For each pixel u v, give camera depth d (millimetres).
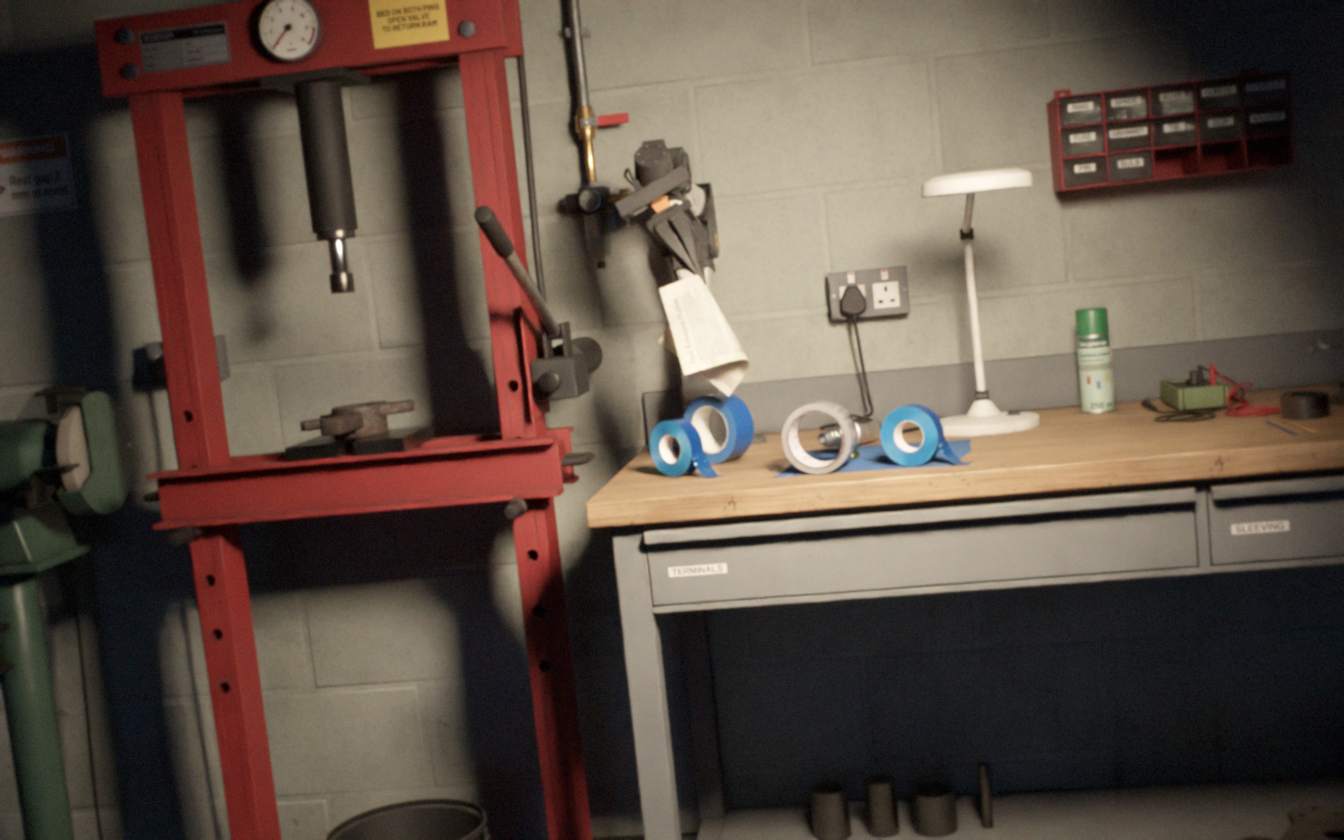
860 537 2294
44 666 2950
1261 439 2242
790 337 2939
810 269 2919
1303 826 2620
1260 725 2914
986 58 2833
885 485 2248
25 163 3087
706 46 2894
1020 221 2860
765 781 3050
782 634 3010
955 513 2248
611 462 3014
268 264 3052
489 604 3078
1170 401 2699
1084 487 2212
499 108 2614
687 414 2617
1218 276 2827
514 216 2655
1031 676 2958
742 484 2328
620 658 3057
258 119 3019
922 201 2878
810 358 2939
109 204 3079
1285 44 2765
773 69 2884
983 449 2434
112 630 3187
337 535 3101
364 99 2988
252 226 3049
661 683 2374
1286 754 2915
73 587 3087
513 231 2637
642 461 2724
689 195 2684
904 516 2258
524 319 2635
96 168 3073
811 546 2305
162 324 2731
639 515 2299
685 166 2558
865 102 2869
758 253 2928
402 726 3133
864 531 2292
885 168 2879
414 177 2994
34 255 3112
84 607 3190
